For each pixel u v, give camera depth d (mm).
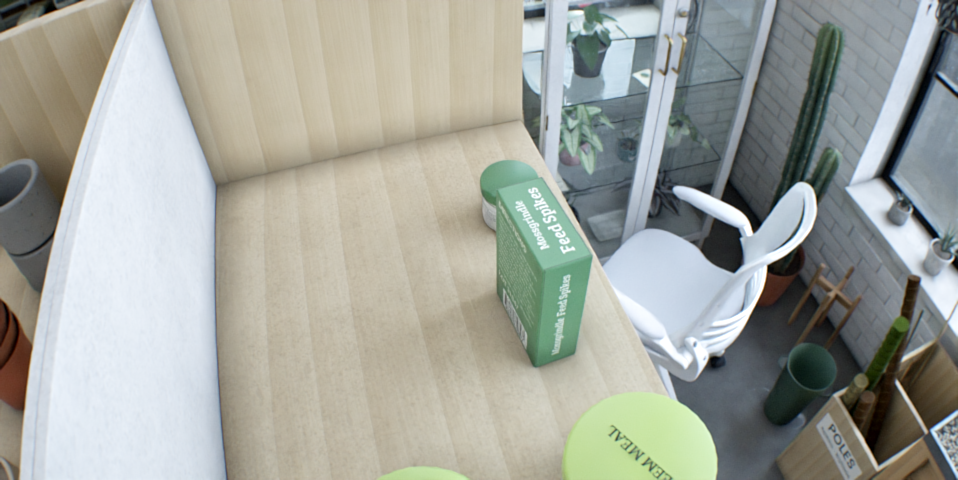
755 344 2403
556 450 505
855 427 1578
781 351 2370
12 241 550
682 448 384
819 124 1940
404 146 781
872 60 1887
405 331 593
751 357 2362
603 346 575
